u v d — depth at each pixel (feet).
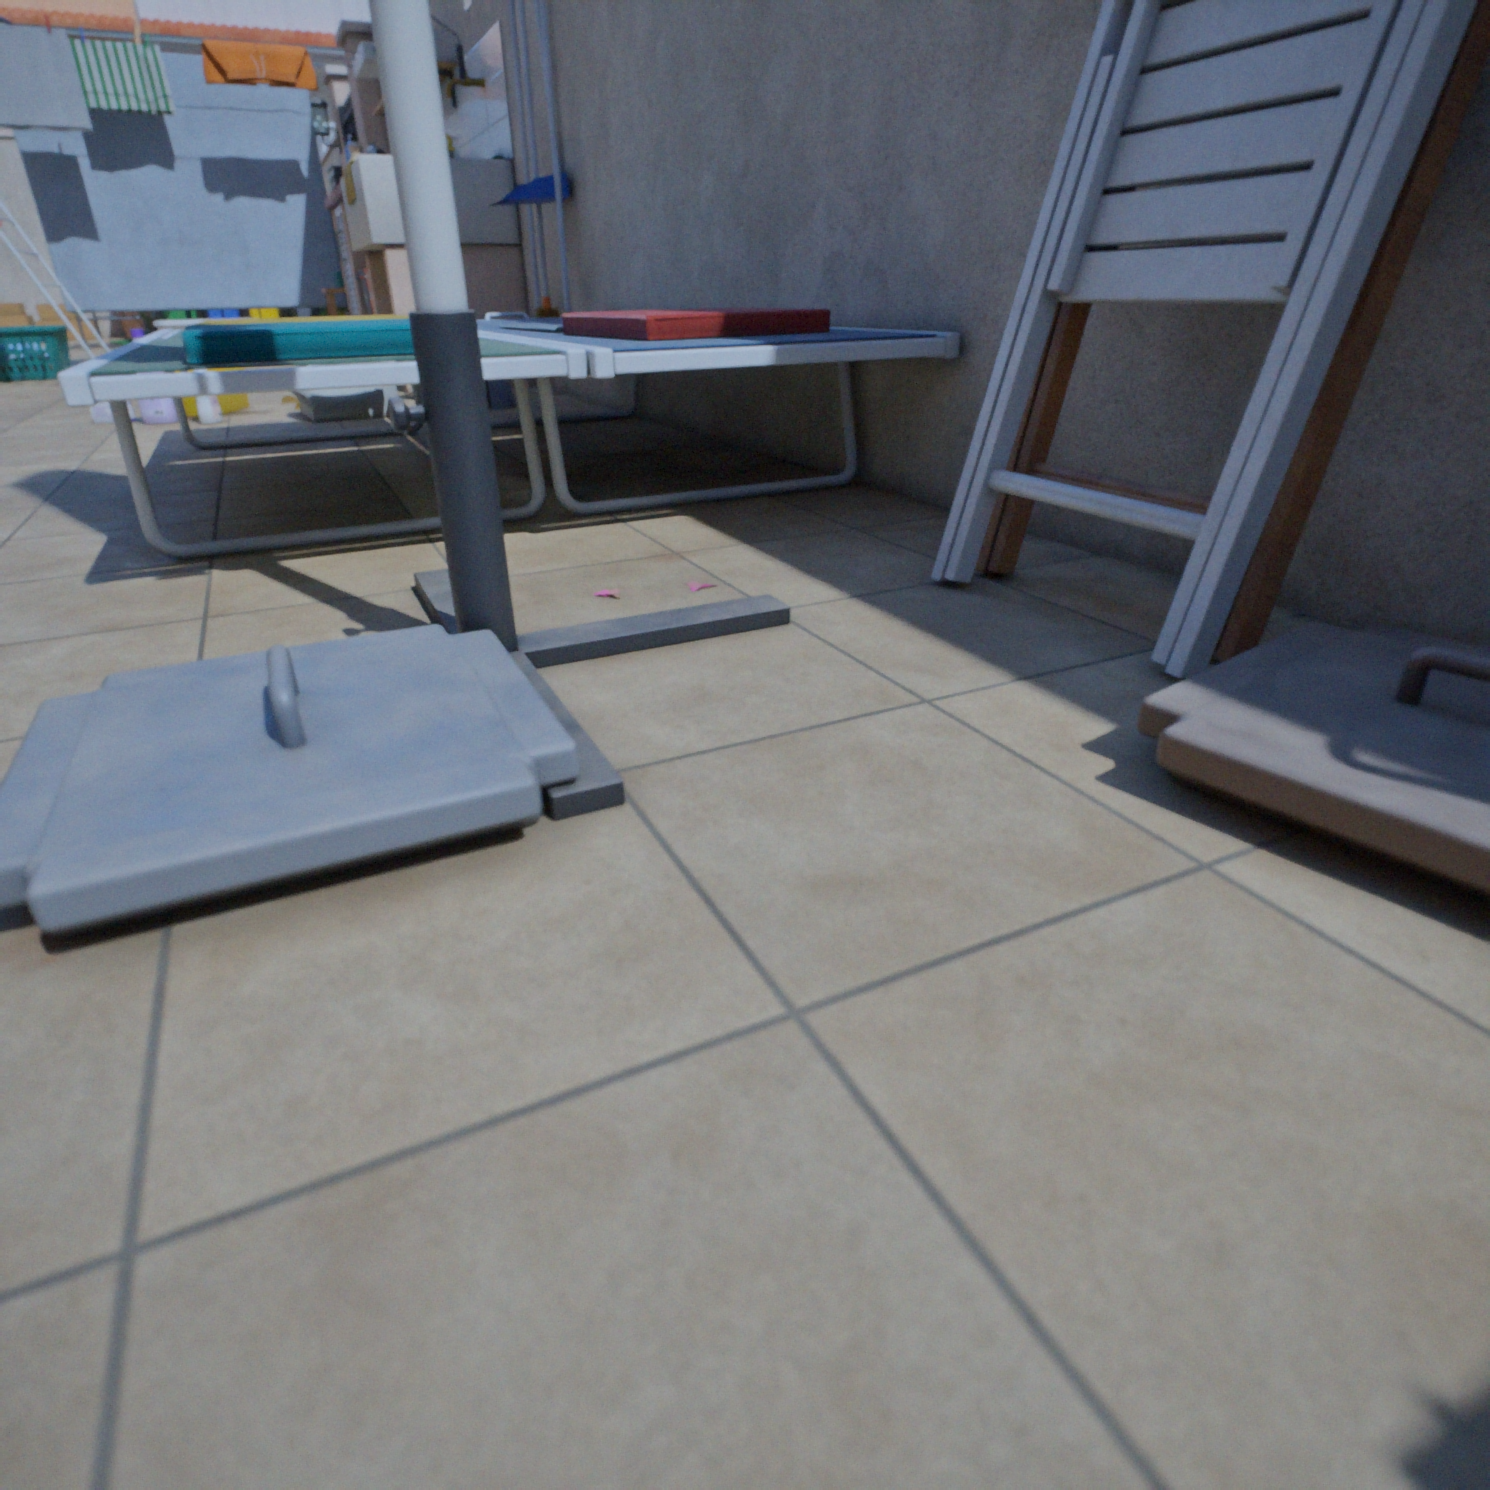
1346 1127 1.492
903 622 3.765
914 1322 1.225
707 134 7.454
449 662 2.879
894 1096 1.566
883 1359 1.183
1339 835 2.195
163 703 2.629
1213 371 3.912
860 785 2.543
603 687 3.207
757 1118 1.530
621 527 5.369
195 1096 1.595
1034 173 4.556
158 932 2.011
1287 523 3.065
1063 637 3.571
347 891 2.136
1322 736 2.303
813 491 6.209
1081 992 1.787
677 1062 1.644
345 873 2.203
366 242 12.478
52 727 2.498
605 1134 1.507
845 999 1.782
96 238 18.338
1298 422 2.880
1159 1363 1.173
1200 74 3.243
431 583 4.118
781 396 7.230
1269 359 2.898
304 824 2.014
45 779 2.227
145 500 4.754
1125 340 4.275
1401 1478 1.056
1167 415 4.155
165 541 4.826
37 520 5.841
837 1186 1.412
